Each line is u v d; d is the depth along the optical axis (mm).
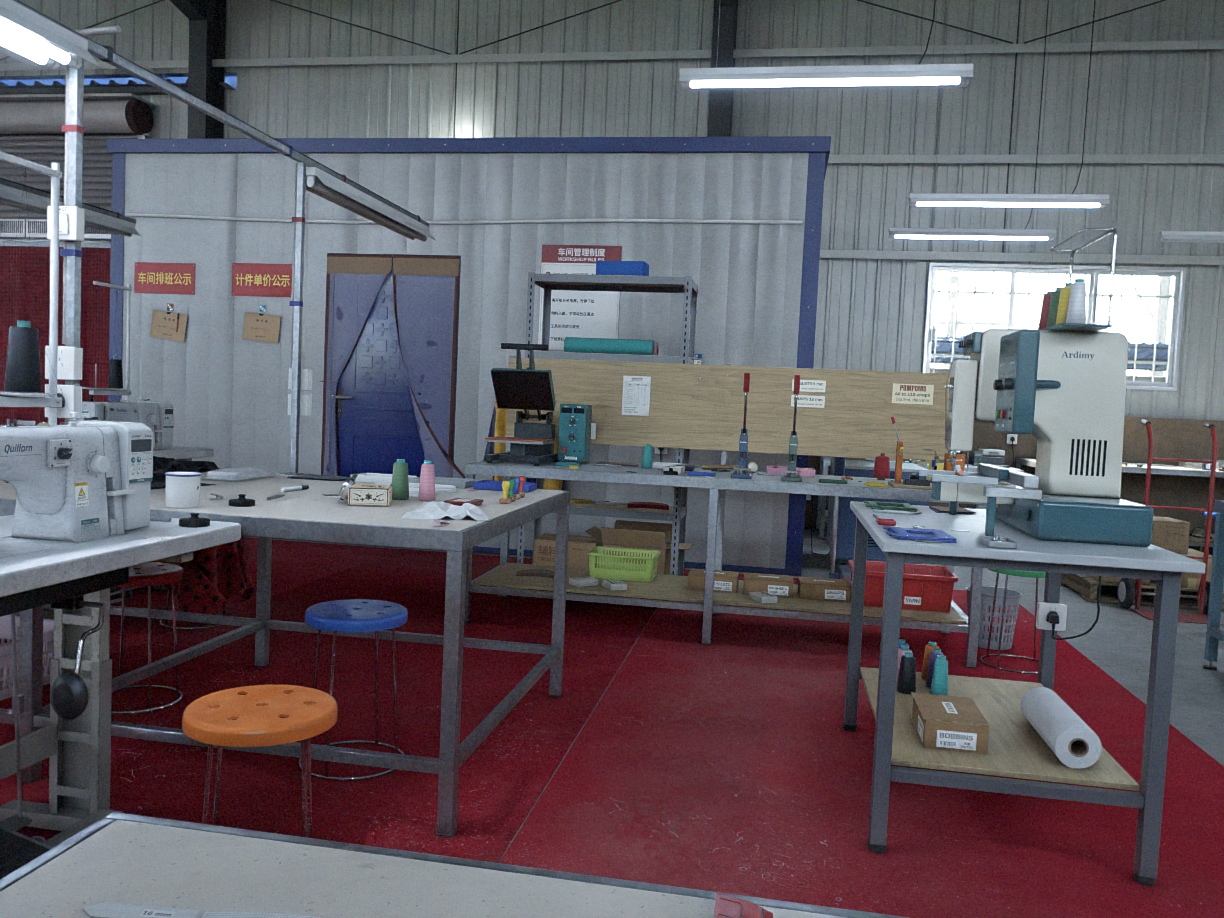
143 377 7253
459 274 6774
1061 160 8633
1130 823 2671
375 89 9839
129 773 2701
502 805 2601
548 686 3707
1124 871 2380
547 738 3134
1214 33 8454
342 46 9879
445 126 9728
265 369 7073
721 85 4255
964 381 2724
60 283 10449
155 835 676
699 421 5089
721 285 6458
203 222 7103
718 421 5071
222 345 7125
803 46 9074
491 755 2963
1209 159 8421
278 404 7069
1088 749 2426
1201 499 8531
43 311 10520
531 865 2272
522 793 2687
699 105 9272
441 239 6787
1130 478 8626
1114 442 2653
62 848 652
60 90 10339
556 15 9473
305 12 9932
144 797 2549
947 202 6365
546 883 634
